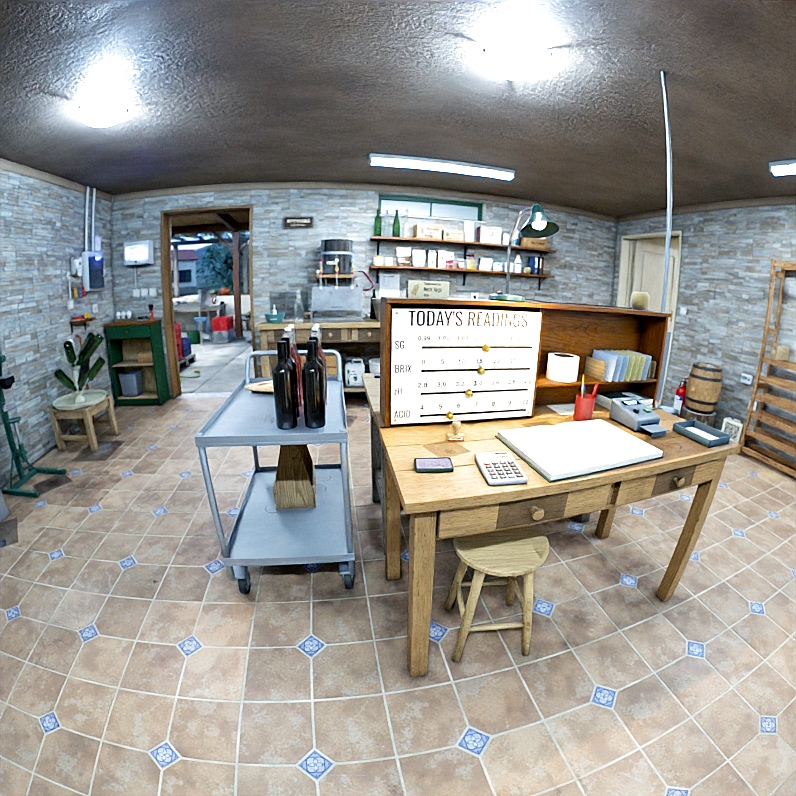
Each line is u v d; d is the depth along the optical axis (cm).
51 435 222.4
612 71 124.9
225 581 134.8
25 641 71.8
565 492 90.3
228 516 180.2
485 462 93.6
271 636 111.6
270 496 166.5
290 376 118.9
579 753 69.5
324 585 140.4
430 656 109.0
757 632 95.4
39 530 133.7
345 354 399.7
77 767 38.7
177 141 202.7
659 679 89.4
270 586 136.1
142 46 92.3
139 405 336.6
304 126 208.7
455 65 139.3
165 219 322.8
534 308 125.1
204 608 118.4
